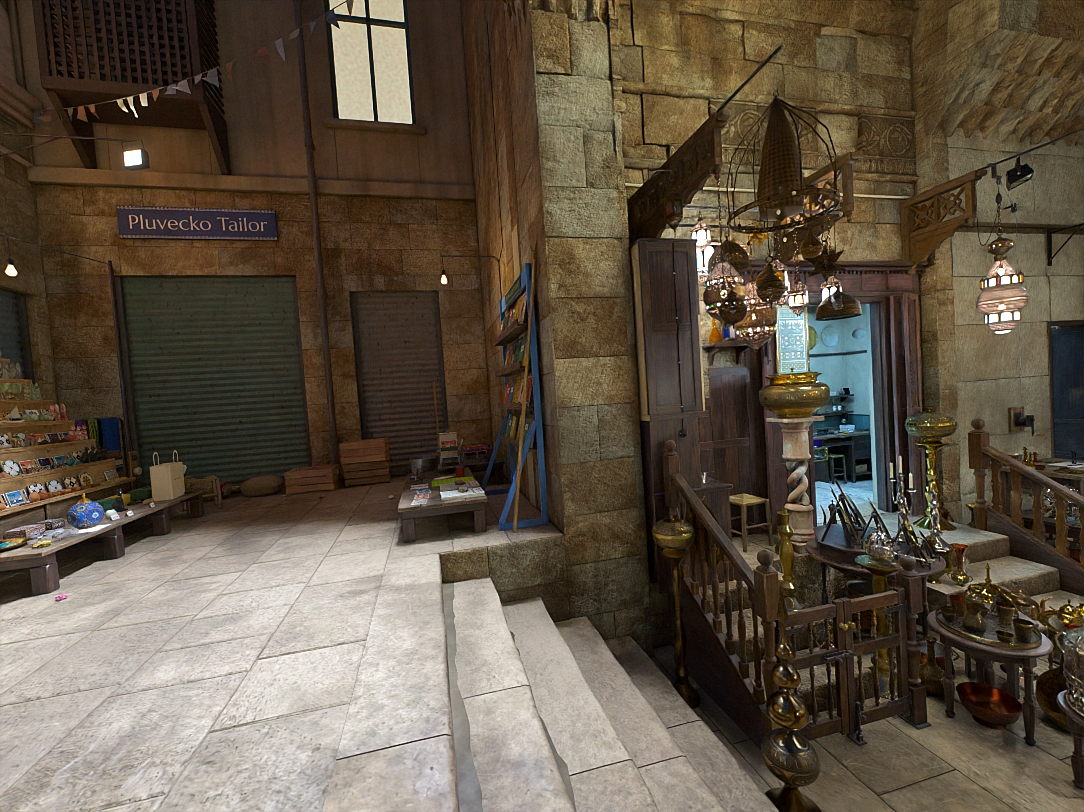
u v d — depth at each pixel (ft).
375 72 19.497
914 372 14.408
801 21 13.894
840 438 26.586
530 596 9.762
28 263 15.853
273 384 18.679
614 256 10.132
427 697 4.788
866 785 6.920
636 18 12.626
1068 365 17.922
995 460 12.569
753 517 13.754
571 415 9.954
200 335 18.025
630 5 12.692
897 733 7.852
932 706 8.425
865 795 6.744
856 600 7.714
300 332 18.718
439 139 19.734
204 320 18.048
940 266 14.734
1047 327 15.975
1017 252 15.167
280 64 18.219
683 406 10.210
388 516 12.625
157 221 17.109
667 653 10.626
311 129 18.529
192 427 18.021
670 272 10.093
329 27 18.829
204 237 17.481
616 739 5.680
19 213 15.652
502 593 9.616
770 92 13.688
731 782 6.391
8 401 12.135
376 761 3.974
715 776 6.504
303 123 18.455
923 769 7.118
